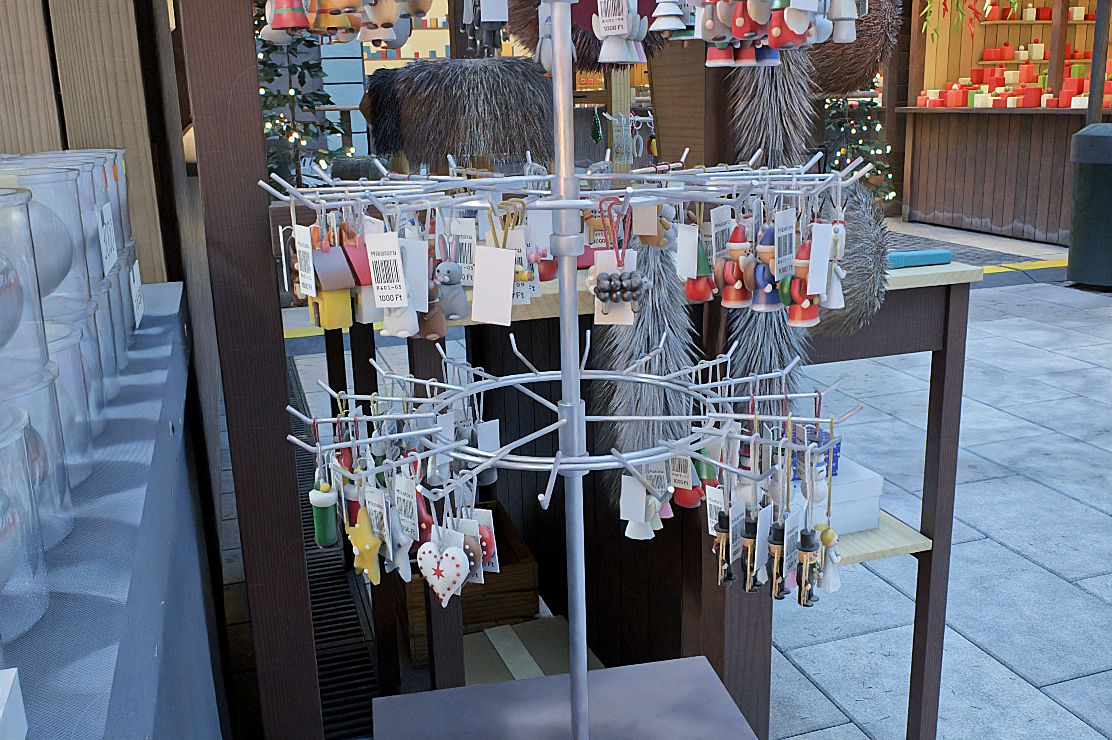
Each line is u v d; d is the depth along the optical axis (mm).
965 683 1990
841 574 2458
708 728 862
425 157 1232
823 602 2326
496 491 2612
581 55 983
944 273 1516
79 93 1273
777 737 1849
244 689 2045
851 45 1139
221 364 1115
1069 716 1874
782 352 1176
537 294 518
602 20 716
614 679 940
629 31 721
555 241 642
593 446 1836
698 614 1464
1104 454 3195
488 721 881
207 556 1398
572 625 712
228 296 1101
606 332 1129
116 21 1267
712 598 1341
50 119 1270
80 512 564
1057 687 1966
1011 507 2817
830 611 2285
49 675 401
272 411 1144
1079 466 3101
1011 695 1945
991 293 5730
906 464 3165
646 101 7716
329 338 2422
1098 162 5510
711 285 723
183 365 1108
